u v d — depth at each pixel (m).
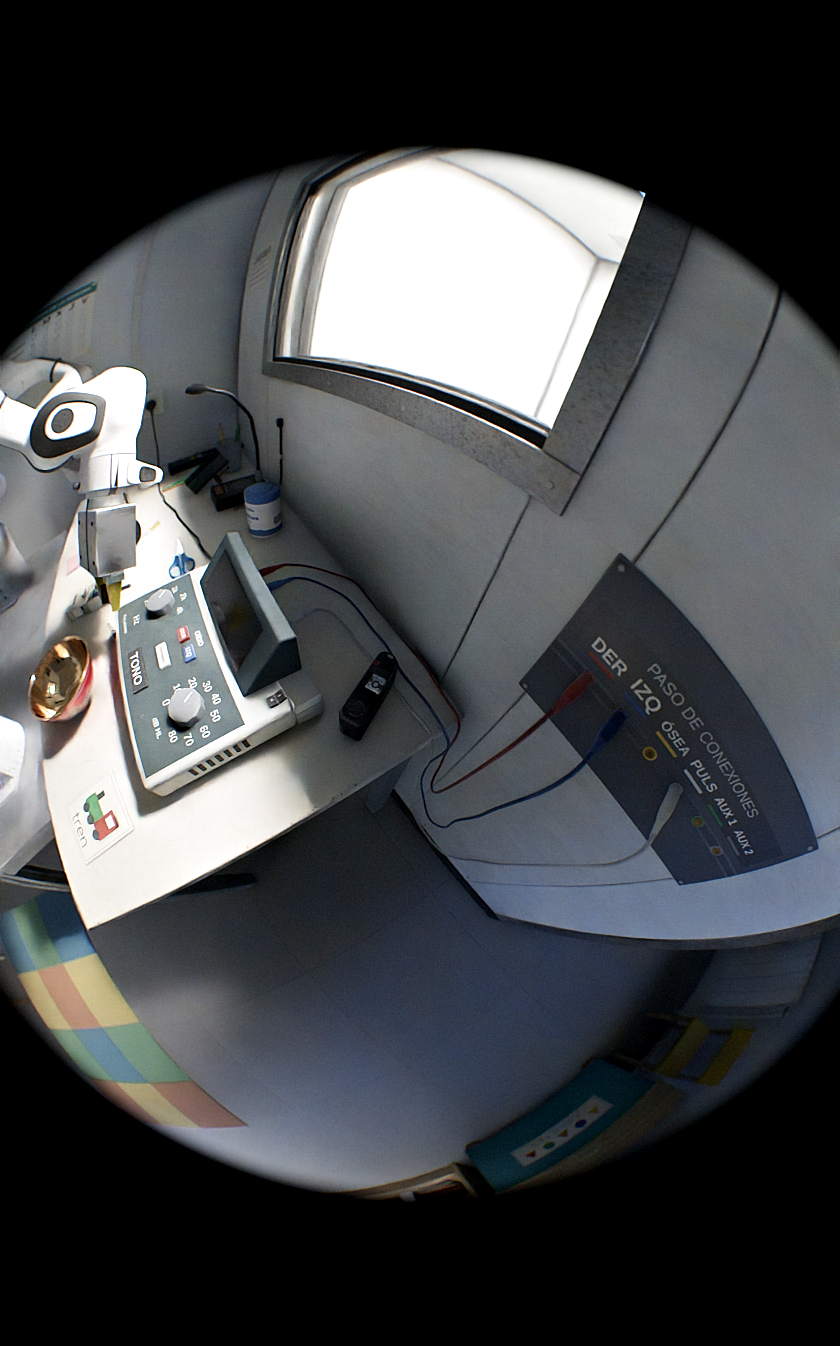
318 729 0.383
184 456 0.742
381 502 0.397
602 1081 0.336
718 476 0.114
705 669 0.174
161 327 0.318
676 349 0.080
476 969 0.768
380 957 0.752
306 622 0.466
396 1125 0.289
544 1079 0.459
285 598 0.483
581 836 0.364
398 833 0.997
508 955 0.808
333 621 0.477
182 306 0.297
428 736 0.410
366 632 0.479
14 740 0.241
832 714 0.089
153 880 0.230
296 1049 0.478
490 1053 0.560
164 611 0.353
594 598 0.231
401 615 0.487
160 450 0.693
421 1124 0.301
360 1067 0.478
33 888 0.383
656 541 0.171
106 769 0.275
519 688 0.352
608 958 0.808
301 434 0.480
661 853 0.256
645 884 0.291
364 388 0.295
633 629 0.213
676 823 0.232
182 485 0.633
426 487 0.321
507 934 0.853
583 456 0.175
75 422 0.127
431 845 0.963
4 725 0.222
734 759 0.168
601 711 0.269
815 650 0.096
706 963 0.741
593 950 0.830
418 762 0.708
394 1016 0.631
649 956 0.804
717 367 0.068
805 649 0.103
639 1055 0.462
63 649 0.282
